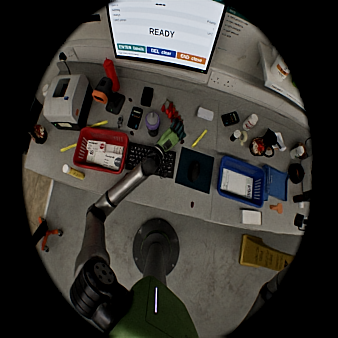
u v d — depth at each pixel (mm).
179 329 296
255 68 602
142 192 681
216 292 1402
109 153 684
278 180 738
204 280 1425
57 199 1490
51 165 674
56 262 1333
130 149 709
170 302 395
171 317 324
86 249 355
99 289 266
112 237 1457
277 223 694
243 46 529
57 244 1381
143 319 261
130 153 706
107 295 276
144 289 378
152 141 743
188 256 1472
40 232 1176
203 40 440
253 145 728
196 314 1338
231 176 729
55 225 1424
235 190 714
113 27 430
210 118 777
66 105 582
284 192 724
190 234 1525
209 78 674
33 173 1525
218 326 1311
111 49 634
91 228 459
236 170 739
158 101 801
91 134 692
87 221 509
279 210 706
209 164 735
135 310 278
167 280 1403
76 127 683
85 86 674
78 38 618
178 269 1435
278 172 747
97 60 703
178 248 1441
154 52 504
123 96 777
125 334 215
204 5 344
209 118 780
